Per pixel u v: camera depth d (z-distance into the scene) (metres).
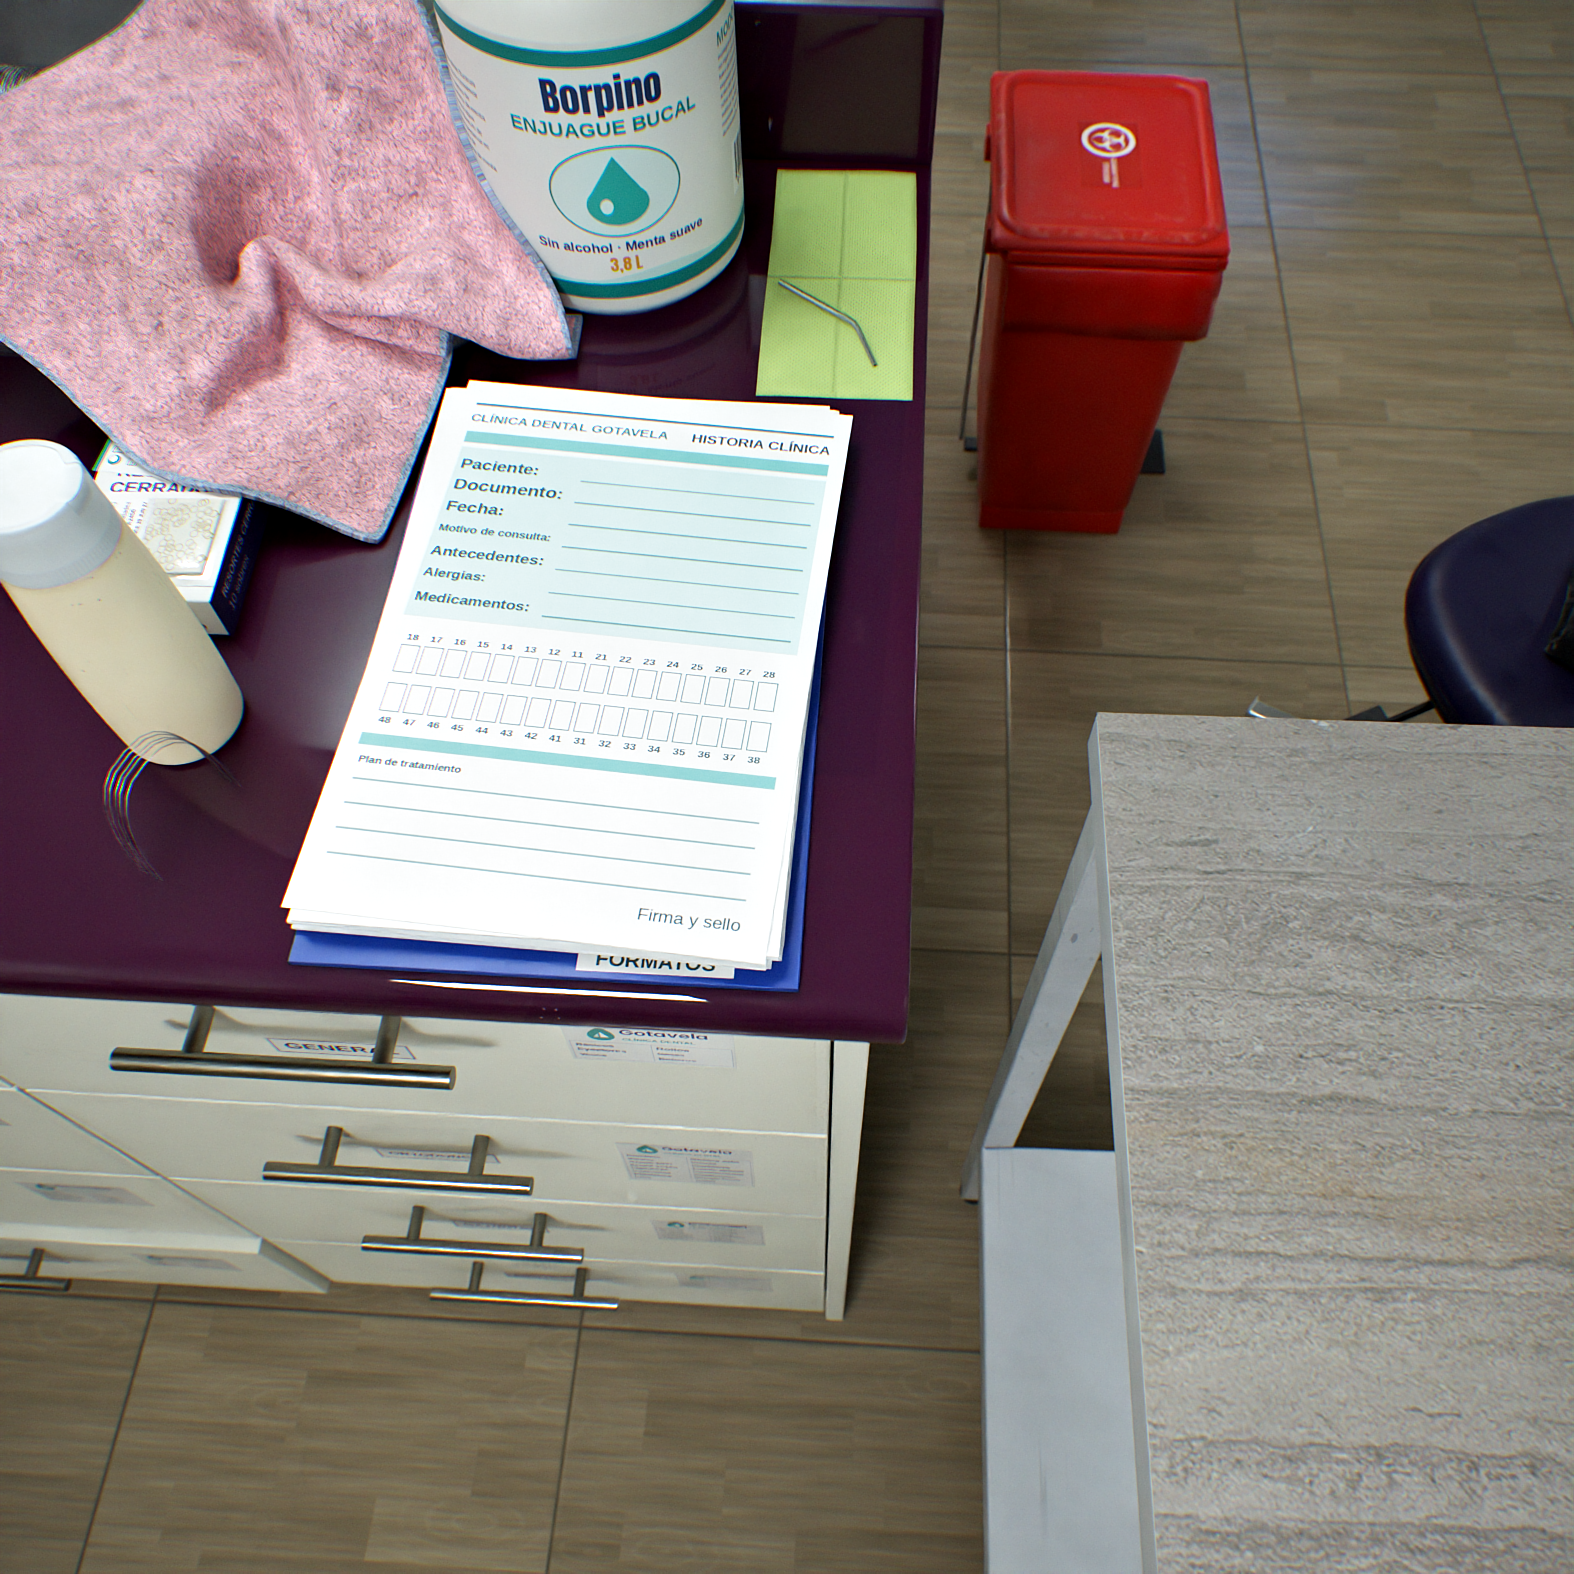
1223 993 0.634
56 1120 0.903
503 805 0.625
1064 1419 1.160
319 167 0.770
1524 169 2.342
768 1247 1.121
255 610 0.705
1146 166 1.559
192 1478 1.342
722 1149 0.868
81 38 0.840
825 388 0.783
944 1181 1.487
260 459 0.708
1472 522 1.951
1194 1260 0.574
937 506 1.966
